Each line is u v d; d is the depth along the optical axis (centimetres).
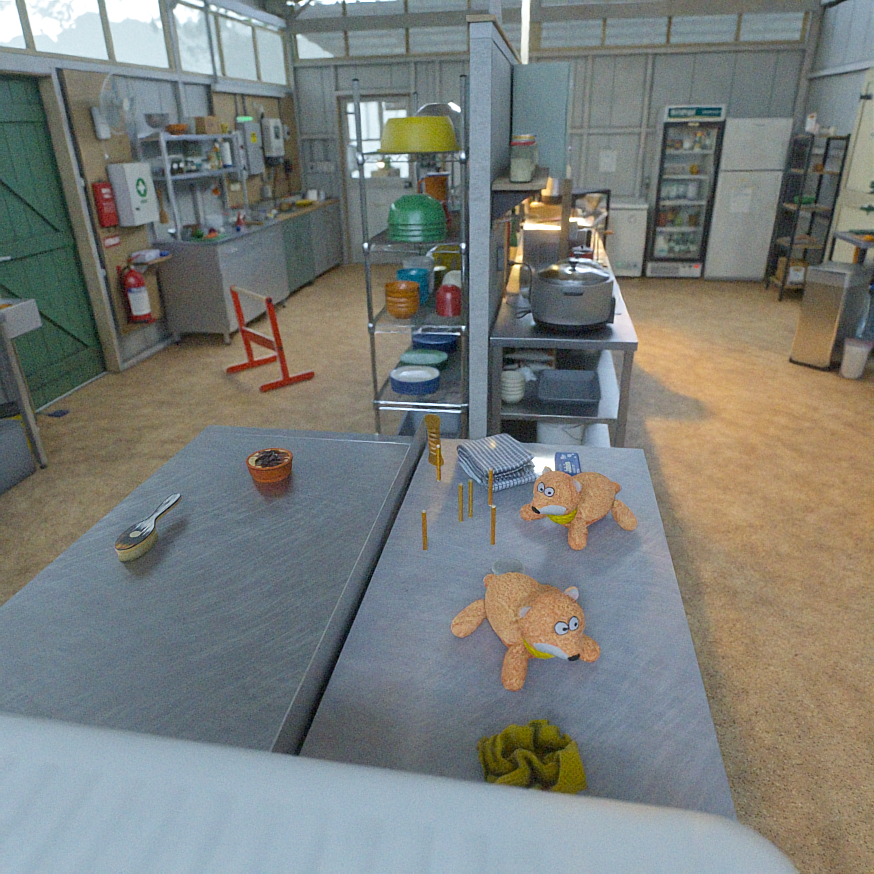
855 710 205.7
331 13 809.5
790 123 680.1
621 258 773.0
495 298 314.1
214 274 545.2
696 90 746.1
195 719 99.4
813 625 241.2
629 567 131.3
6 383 398.3
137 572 133.2
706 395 446.3
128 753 59.9
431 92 794.4
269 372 507.8
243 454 181.0
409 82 793.7
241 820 53.7
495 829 52.6
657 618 117.6
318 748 94.3
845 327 476.8
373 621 118.6
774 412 418.0
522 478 161.3
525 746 91.1
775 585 262.6
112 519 151.8
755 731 199.8
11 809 54.1
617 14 723.1
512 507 152.9
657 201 742.1
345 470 171.2
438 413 359.2
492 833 52.3
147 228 545.9
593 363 355.0
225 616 120.6
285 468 166.3
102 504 332.0
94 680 106.9
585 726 96.8
